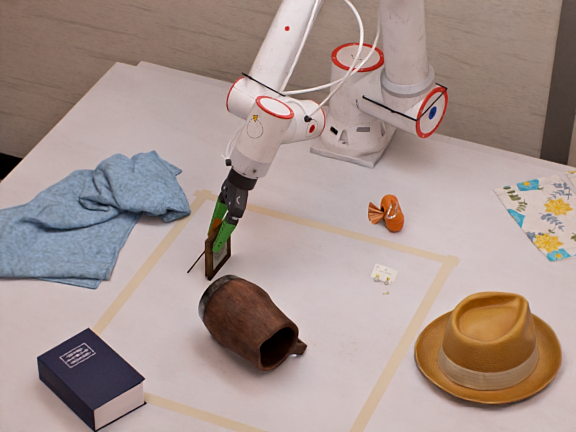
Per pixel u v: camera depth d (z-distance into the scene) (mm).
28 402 2837
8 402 2836
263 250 3199
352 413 2830
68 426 2791
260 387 2879
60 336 2980
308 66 4073
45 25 4338
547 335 2993
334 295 3090
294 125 2996
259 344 2818
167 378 2894
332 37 3992
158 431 2785
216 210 3109
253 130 2956
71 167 3415
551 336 2985
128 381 2796
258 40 4087
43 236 3214
